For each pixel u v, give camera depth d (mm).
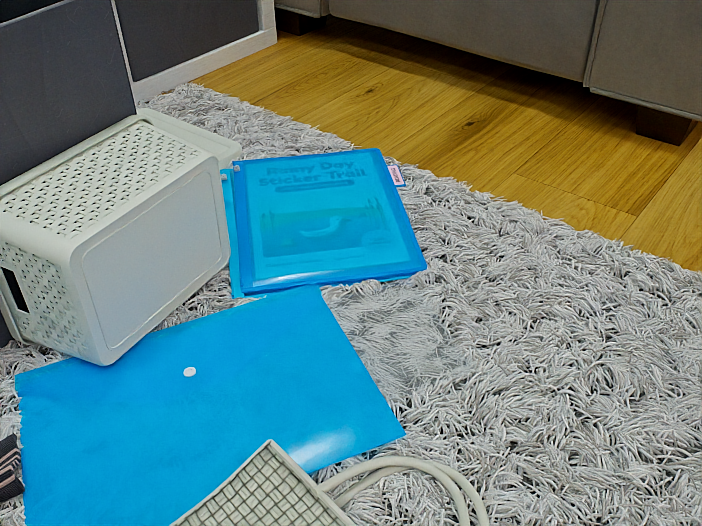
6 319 708
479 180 1017
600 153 1075
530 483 604
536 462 620
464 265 830
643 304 777
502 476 601
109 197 659
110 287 663
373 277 814
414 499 583
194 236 756
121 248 659
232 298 800
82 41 695
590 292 791
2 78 637
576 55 1096
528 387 681
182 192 713
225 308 779
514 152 1081
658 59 1002
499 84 1282
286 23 1490
